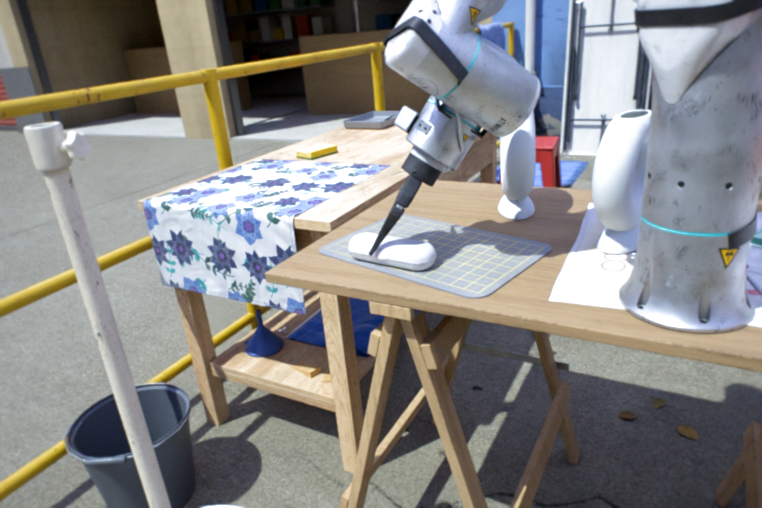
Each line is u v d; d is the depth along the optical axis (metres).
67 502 1.477
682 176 0.642
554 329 0.736
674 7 0.588
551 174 2.956
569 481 1.405
